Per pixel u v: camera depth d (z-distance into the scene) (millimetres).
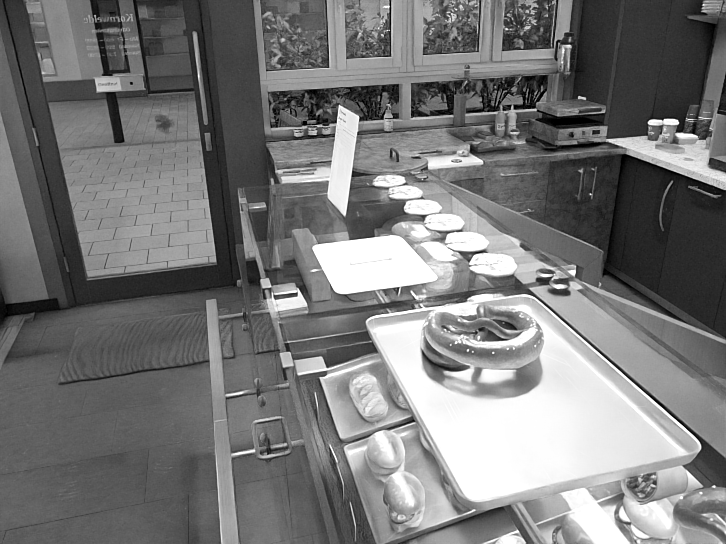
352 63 3902
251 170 3943
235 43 3625
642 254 3838
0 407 3040
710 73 4007
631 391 712
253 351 2156
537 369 773
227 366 3327
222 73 3672
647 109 4038
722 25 3871
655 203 3669
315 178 3397
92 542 2277
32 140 3557
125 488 2522
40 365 3378
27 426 2901
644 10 3762
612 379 741
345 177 1288
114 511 2411
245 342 3551
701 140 3952
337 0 3727
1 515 2406
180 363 3348
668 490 806
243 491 2492
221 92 3712
